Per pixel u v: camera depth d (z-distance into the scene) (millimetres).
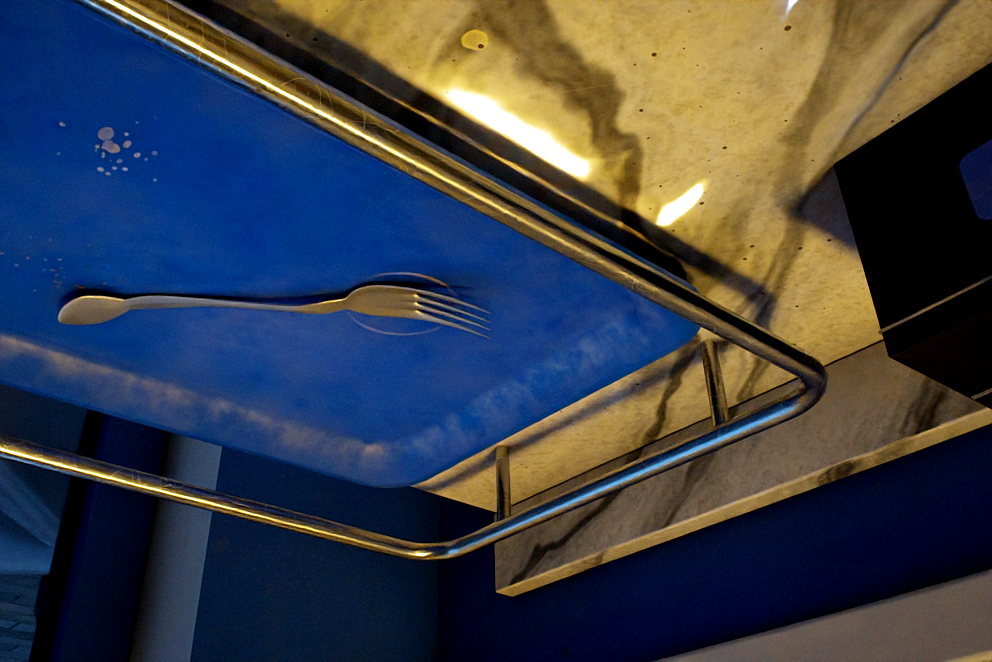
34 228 416
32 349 492
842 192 402
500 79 369
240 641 657
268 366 518
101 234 421
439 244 430
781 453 554
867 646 485
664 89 374
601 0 339
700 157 407
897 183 381
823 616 510
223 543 680
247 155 380
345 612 719
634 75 368
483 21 346
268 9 340
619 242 455
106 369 512
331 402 554
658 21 347
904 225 372
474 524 778
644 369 555
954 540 481
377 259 439
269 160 383
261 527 705
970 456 490
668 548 618
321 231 421
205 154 380
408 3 339
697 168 412
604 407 593
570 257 362
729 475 577
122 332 487
